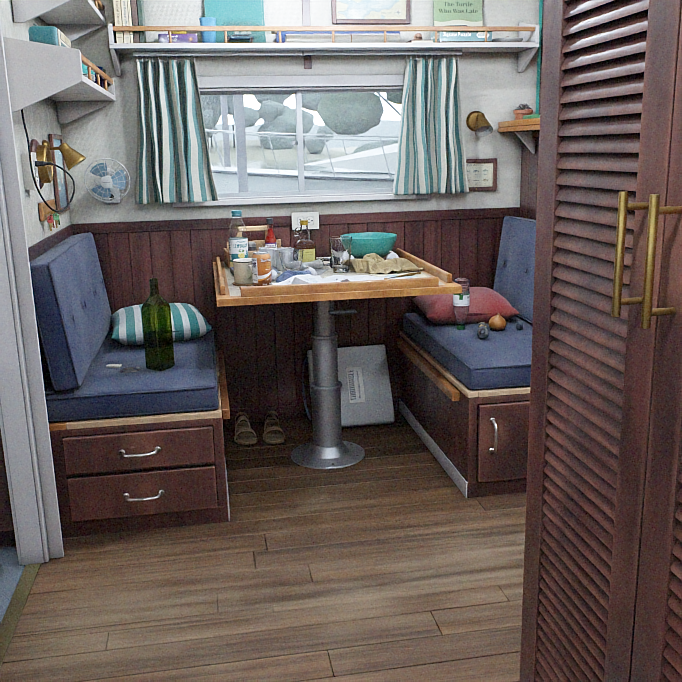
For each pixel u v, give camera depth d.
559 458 1.384
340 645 1.937
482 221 3.512
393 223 3.445
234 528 2.550
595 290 1.203
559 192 1.311
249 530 2.534
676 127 0.968
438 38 3.147
